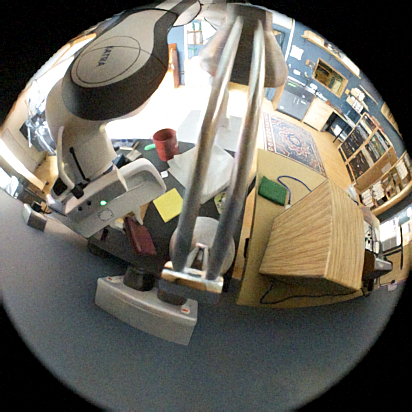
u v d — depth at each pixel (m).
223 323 0.206
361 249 0.113
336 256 0.115
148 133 1.564
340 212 0.137
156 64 0.052
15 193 0.307
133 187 0.210
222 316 0.244
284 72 0.075
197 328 0.169
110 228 0.357
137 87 0.061
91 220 0.192
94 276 0.218
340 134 1.526
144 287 0.169
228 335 0.157
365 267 0.124
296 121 1.883
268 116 1.808
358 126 0.827
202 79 0.347
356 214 0.136
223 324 0.201
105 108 0.063
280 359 0.078
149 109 1.846
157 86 0.073
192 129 0.609
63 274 0.137
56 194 0.122
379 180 0.689
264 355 0.095
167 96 2.060
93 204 0.129
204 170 0.053
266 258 0.312
